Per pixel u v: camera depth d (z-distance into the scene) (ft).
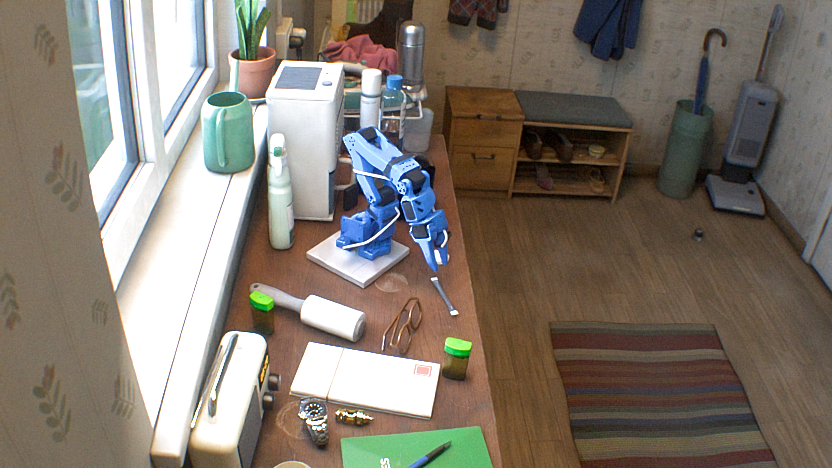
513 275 9.079
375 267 4.284
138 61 3.231
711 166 11.718
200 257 3.463
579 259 9.485
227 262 3.475
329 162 4.493
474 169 10.338
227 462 2.670
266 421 3.256
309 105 4.254
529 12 10.032
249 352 3.073
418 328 3.924
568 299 8.726
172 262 3.407
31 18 1.381
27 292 1.455
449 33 10.175
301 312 3.783
